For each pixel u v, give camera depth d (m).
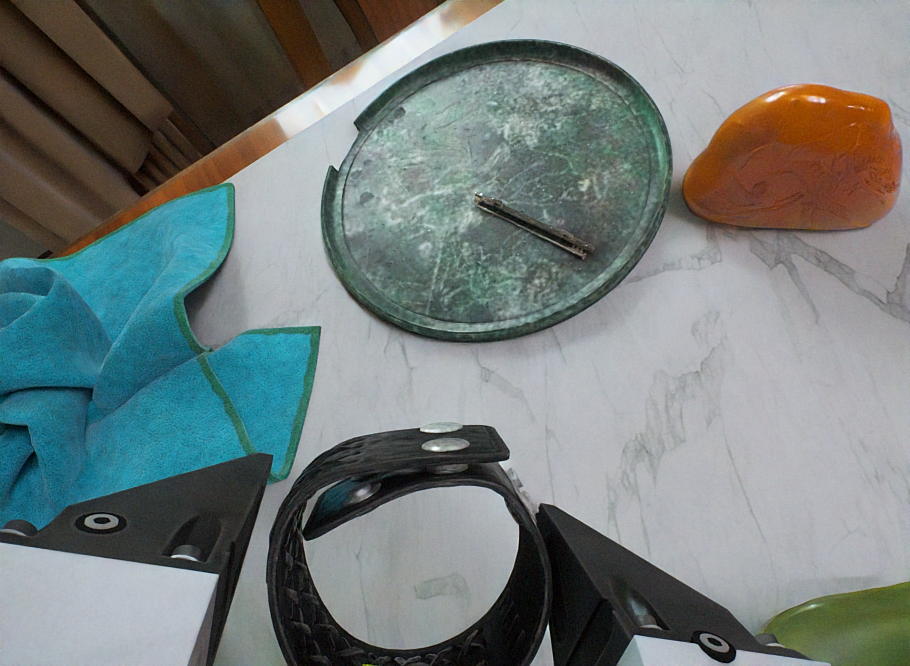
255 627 0.278
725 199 0.279
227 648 0.277
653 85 0.340
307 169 0.376
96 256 0.386
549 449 0.278
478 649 0.181
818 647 0.186
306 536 0.154
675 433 0.268
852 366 0.261
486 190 0.337
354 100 0.389
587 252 0.309
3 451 0.304
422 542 0.275
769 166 0.257
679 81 0.337
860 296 0.272
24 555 0.101
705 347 0.279
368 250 0.341
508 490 0.157
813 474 0.249
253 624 0.279
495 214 0.327
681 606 0.140
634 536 0.256
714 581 0.243
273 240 0.361
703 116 0.325
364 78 0.397
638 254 0.295
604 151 0.329
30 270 0.343
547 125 0.345
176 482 0.141
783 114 0.240
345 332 0.326
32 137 0.935
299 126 0.395
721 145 0.264
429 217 0.339
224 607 0.132
